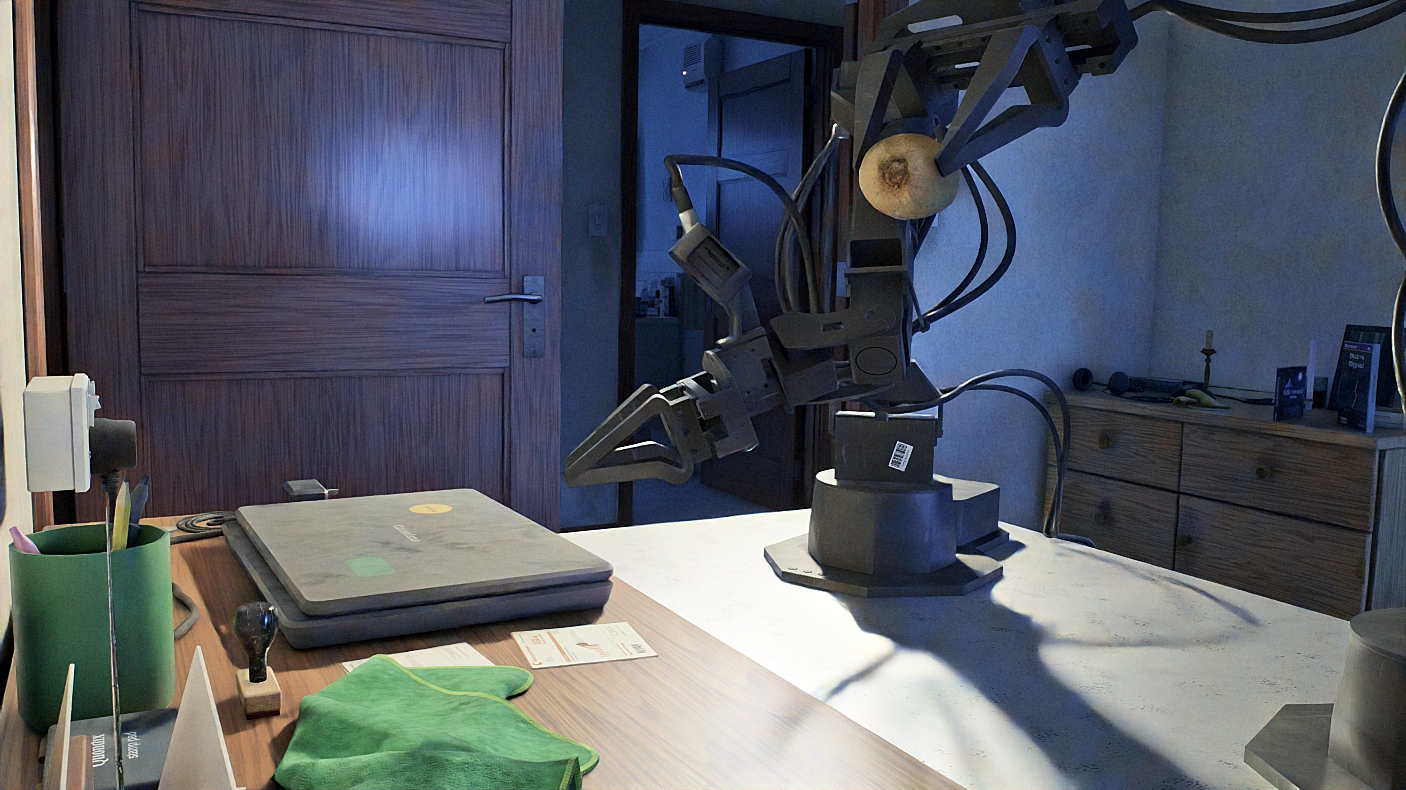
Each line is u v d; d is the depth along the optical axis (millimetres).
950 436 3023
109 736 558
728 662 736
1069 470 3084
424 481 2214
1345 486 2384
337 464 2132
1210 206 3168
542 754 583
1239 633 849
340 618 742
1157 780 594
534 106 2225
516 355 2262
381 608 755
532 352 2272
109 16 1865
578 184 4122
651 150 6364
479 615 792
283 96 2018
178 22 1925
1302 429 2452
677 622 819
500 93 2203
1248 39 576
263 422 2061
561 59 2241
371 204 2110
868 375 726
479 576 803
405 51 2109
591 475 677
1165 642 825
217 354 2001
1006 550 1101
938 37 601
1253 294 3058
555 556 865
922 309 2932
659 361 6030
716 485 5465
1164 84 3282
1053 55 543
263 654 639
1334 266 2849
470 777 517
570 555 869
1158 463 2817
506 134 2209
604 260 4203
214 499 2035
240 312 2012
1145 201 3293
